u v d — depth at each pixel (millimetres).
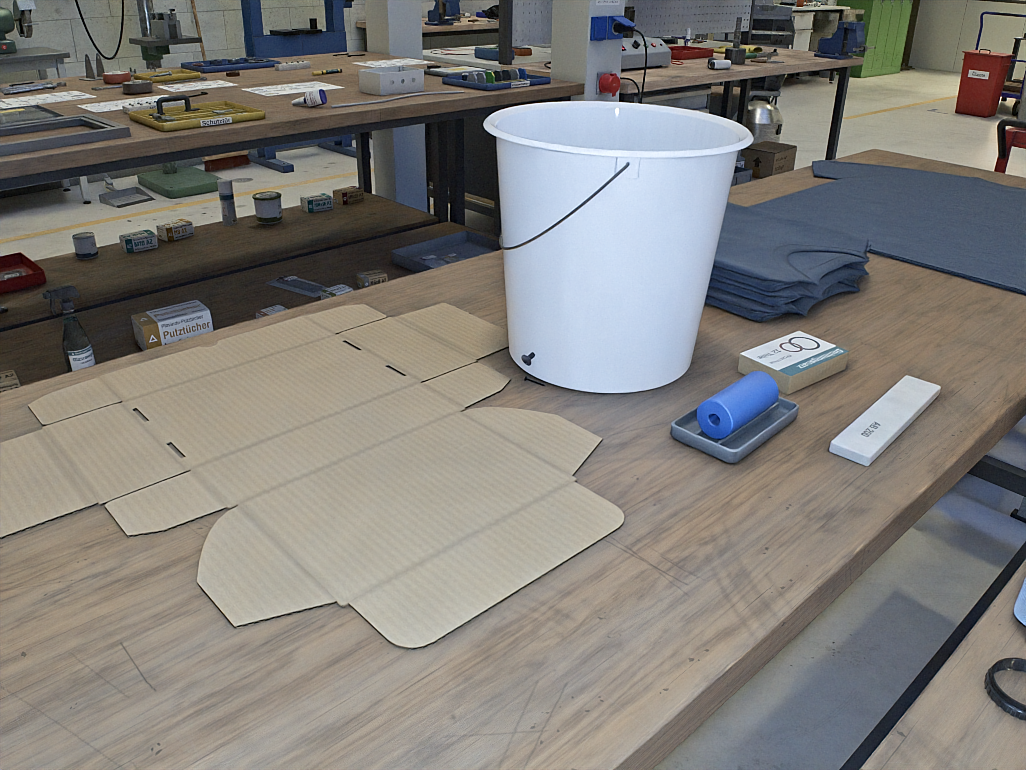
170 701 517
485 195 4203
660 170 765
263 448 781
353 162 5839
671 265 825
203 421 824
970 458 821
